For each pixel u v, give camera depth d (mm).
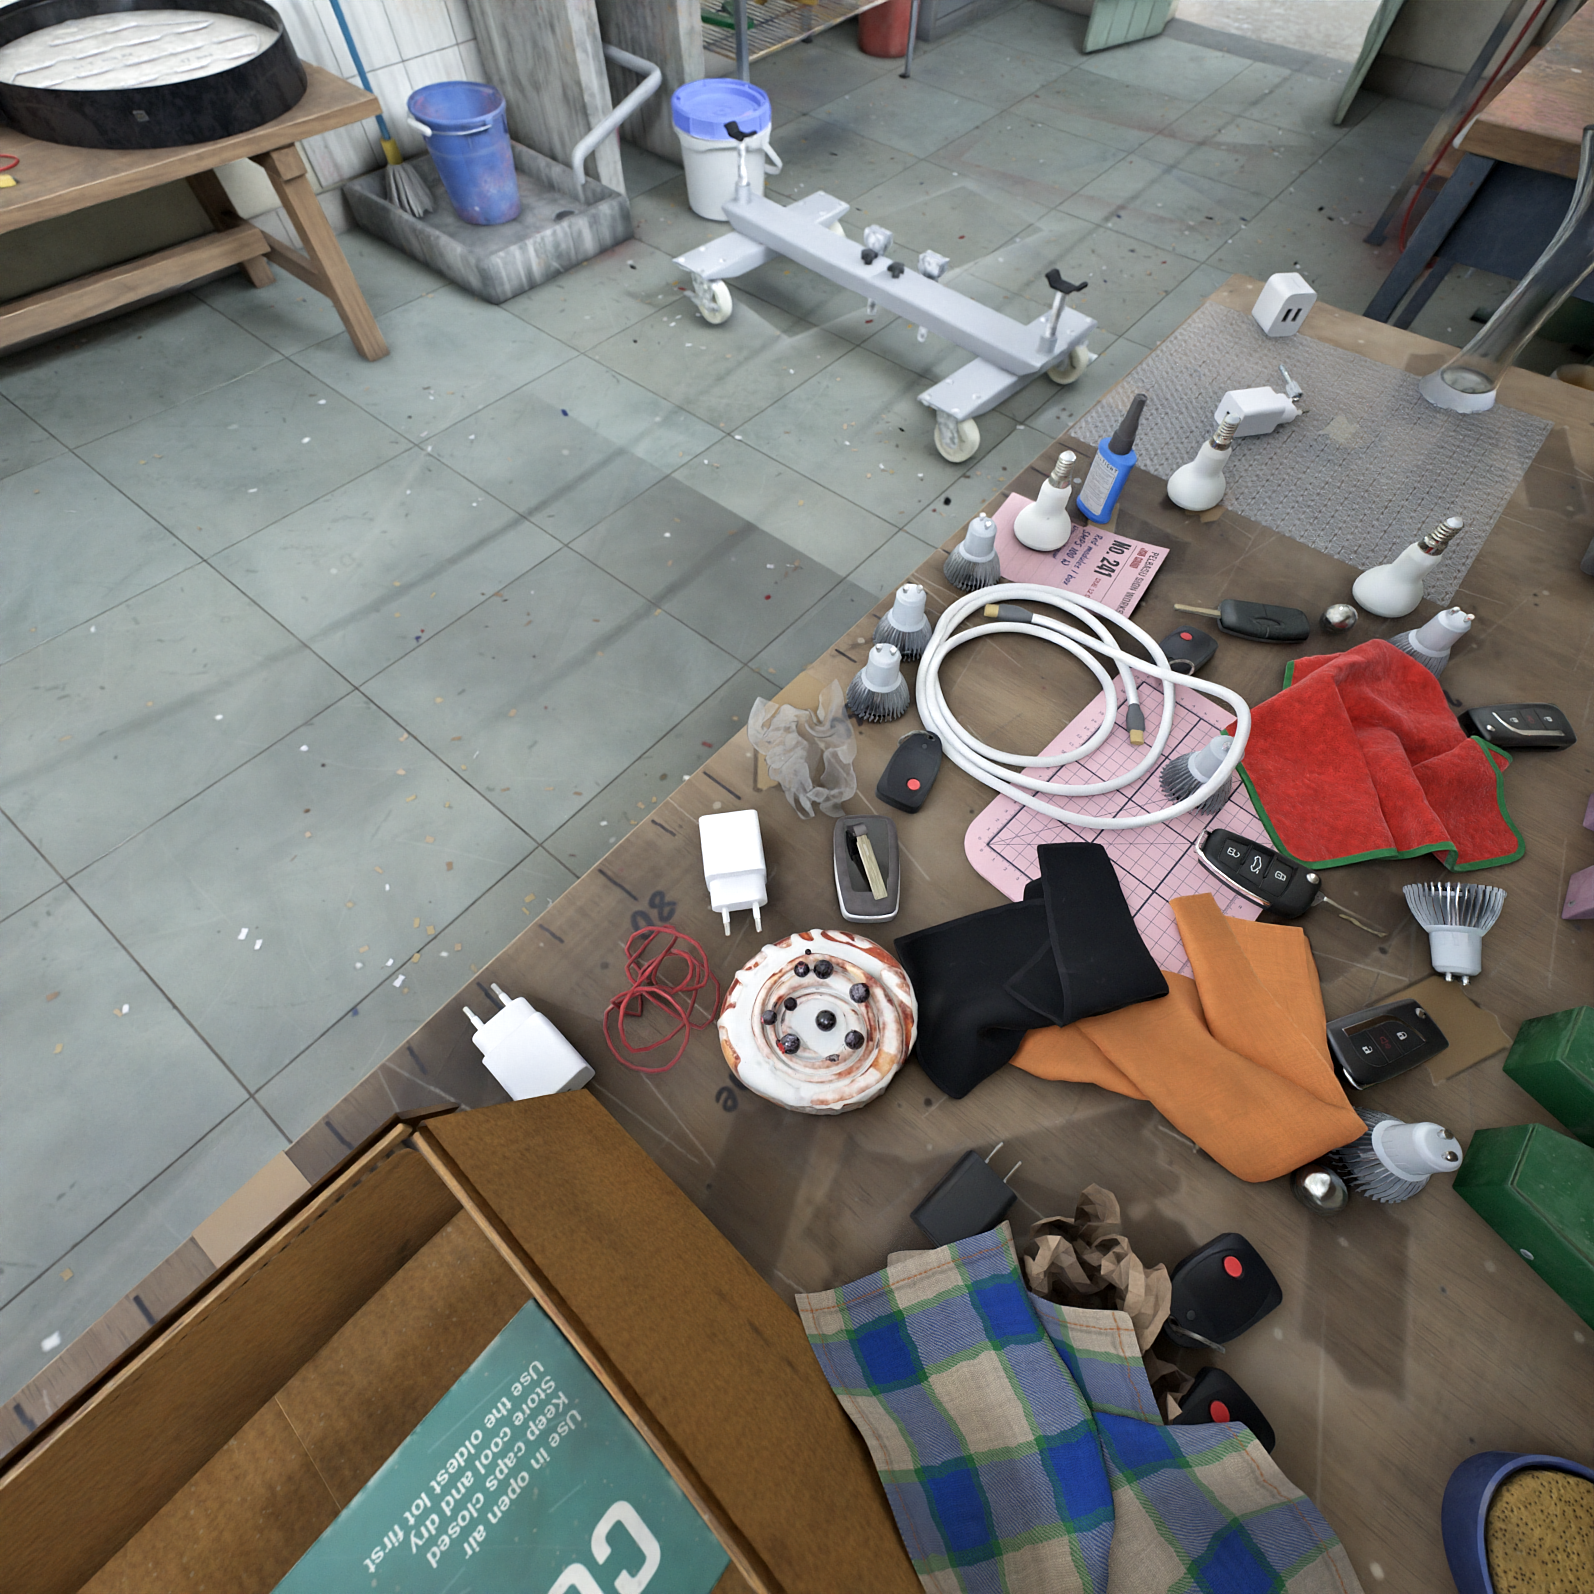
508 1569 272
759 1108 431
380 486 1868
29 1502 263
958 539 671
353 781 1447
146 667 1569
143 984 1246
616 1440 289
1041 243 2560
